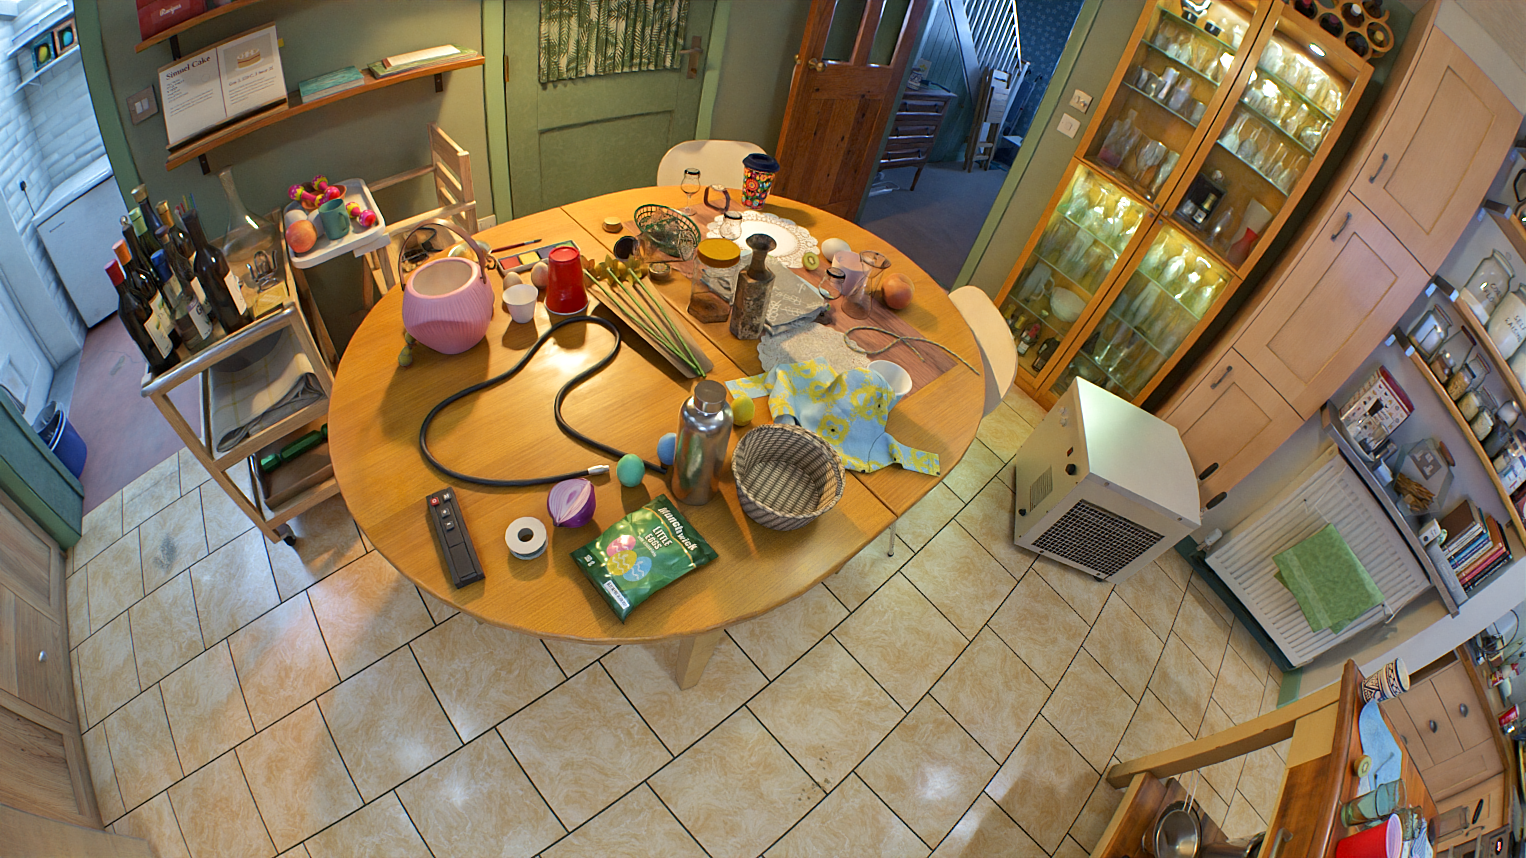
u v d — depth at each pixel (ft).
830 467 2.784
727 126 7.105
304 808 2.970
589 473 2.679
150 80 1.862
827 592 5.236
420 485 2.474
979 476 6.554
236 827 2.605
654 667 4.490
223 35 2.161
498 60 4.311
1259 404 4.634
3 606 1.650
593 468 2.685
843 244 4.221
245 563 4.039
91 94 1.415
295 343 3.539
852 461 3.032
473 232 4.278
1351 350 3.467
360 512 2.308
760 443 2.825
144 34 1.352
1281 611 5.017
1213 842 3.287
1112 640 5.404
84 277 4.375
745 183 4.518
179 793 2.516
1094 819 4.081
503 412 2.845
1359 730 1.838
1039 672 5.038
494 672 4.159
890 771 4.244
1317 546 4.132
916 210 11.178
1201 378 5.129
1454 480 2.764
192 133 2.279
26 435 2.511
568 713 4.097
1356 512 3.834
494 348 3.121
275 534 3.917
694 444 2.328
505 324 3.264
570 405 2.960
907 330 3.974
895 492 3.005
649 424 2.979
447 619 4.336
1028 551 5.979
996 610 5.428
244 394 3.313
